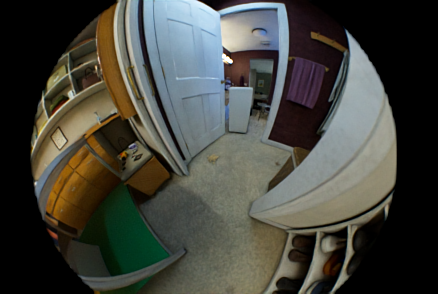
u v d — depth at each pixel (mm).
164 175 795
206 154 1186
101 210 331
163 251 257
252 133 1545
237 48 1405
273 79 1783
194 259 339
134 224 346
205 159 1113
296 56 282
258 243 389
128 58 138
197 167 1020
